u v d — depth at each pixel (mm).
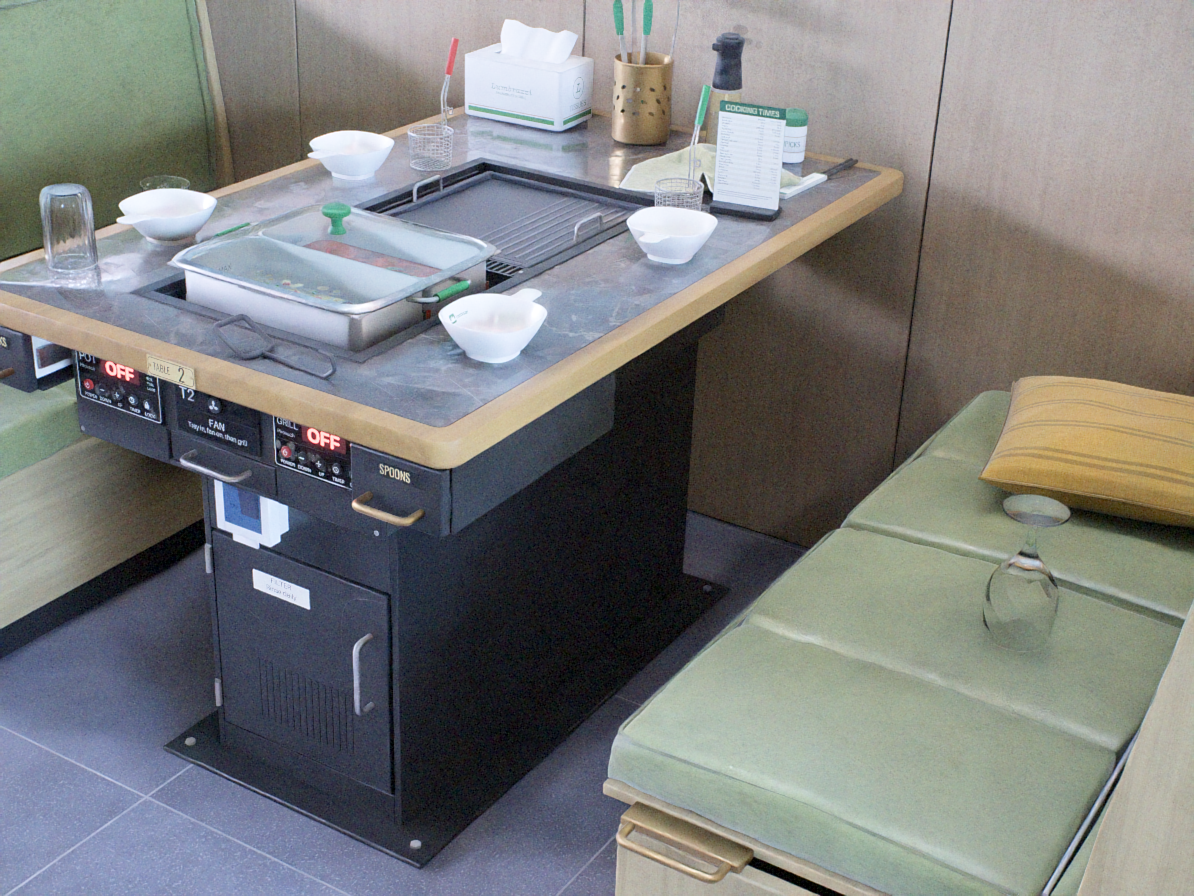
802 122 2757
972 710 1956
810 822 1787
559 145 2831
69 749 2535
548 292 2218
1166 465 2323
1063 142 2629
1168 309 2636
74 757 2519
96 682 2693
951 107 2704
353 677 2319
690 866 1820
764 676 2003
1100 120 2587
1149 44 2510
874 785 1815
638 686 2735
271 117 3485
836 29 2761
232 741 2522
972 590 2184
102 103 3264
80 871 2296
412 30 3215
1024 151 2667
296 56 3392
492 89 2932
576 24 3018
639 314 2162
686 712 1932
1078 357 2741
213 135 3528
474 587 2381
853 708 1942
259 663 2416
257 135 3524
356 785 2404
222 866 2314
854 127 2805
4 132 3084
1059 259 2700
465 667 2419
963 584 2198
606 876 2322
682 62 2932
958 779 1833
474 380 1957
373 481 1886
